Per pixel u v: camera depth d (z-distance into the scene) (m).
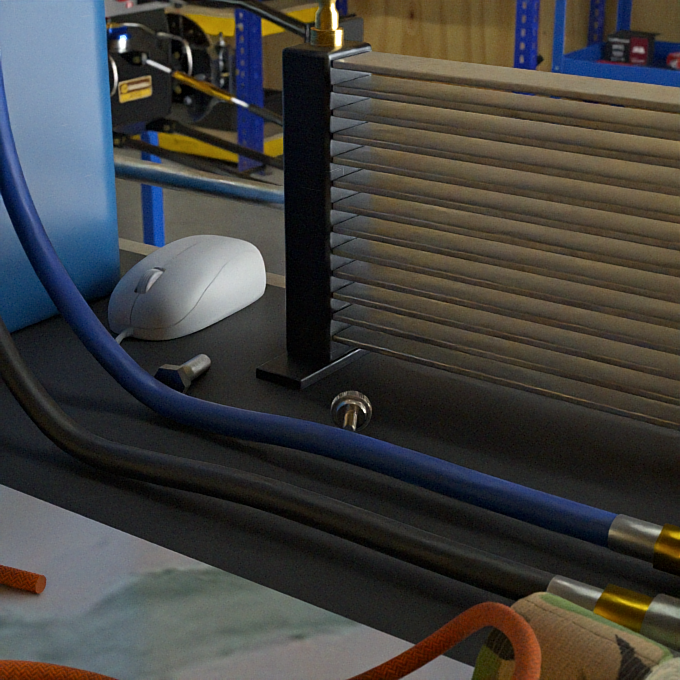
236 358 0.756
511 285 0.656
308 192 0.705
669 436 0.664
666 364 0.627
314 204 0.705
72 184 0.800
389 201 0.705
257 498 0.573
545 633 0.417
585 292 0.647
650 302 0.634
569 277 0.635
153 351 0.766
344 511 0.553
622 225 0.623
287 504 0.565
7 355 0.647
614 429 0.671
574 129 0.643
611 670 0.400
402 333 0.701
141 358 0.756
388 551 0.541
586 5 4.573
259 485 0.574
